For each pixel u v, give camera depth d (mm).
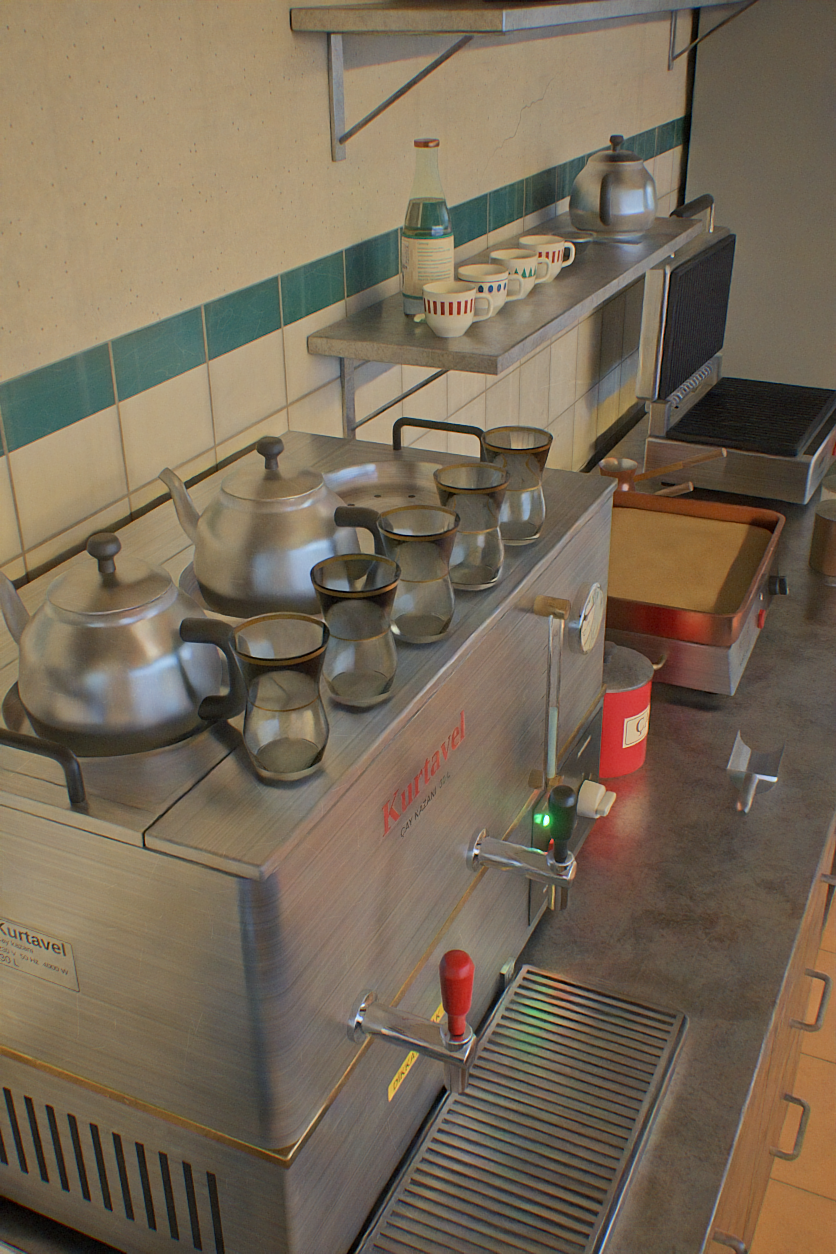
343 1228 956
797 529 2266
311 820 775
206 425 1325
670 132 2701
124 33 1100
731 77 2682
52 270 1074
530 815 1208
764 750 1633
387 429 1718
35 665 837
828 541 2066
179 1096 858
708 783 1570
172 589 863
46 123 1036
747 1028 1209
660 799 1541
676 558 1887
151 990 822
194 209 1237
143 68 1131
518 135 1945
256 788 798
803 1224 2044
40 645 838
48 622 842
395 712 877
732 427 2402
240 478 1016
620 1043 1155
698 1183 1056
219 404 1339
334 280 1512
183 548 1131
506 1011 1191
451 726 967
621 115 2380
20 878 832
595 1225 988
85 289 1116
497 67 1827
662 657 1732
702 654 1715
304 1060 832
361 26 1295
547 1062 1169
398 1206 1006
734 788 1559
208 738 851
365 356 1453
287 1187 852
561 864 1028
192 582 1093
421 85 1623
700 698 1751
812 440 2380
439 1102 1135
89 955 835
